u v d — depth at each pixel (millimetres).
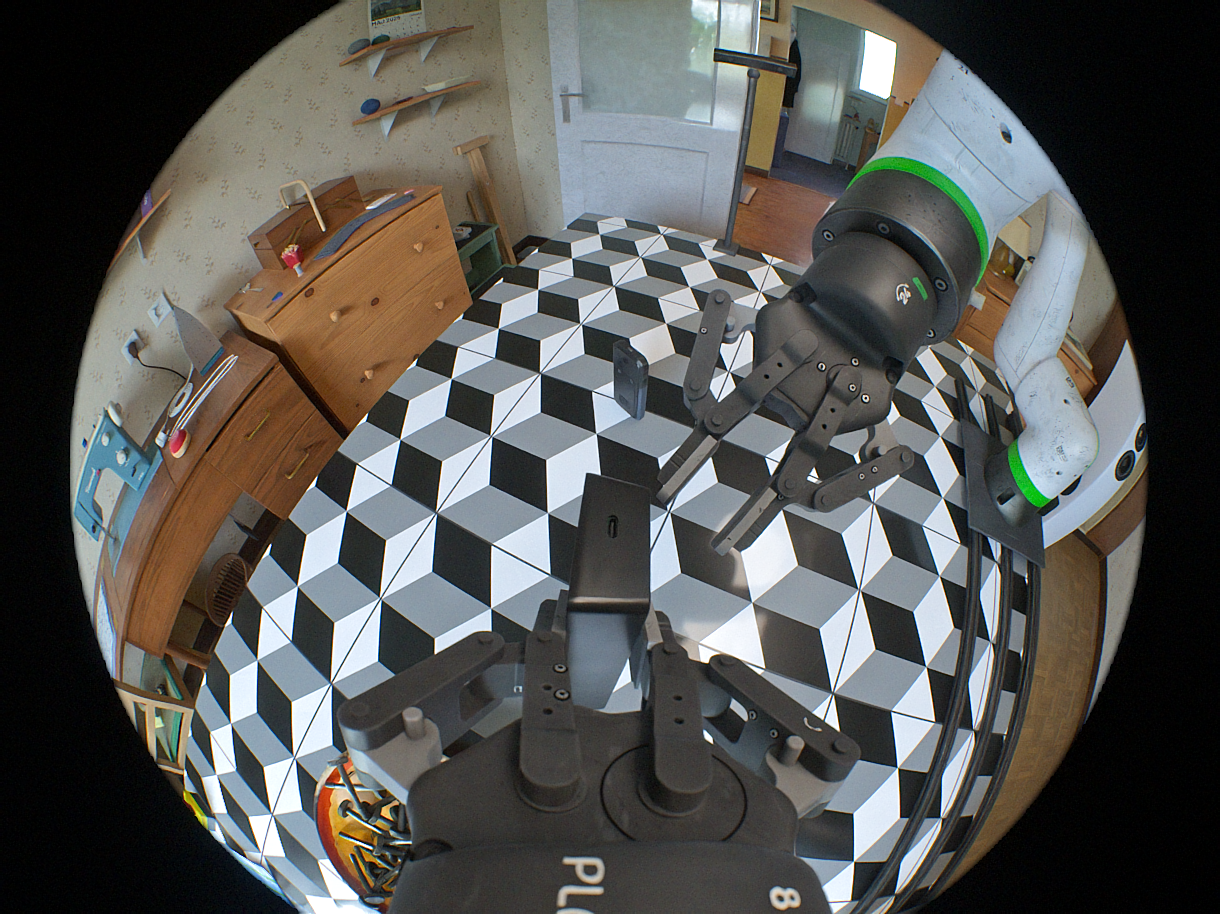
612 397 639
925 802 276
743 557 498
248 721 352
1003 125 58
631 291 792
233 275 805
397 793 62
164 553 539
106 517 486
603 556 132
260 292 791
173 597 569
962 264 129
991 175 102
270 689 387
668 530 521
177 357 711
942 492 535
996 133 70
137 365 549
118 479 546
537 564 499
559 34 978
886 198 137
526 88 1380
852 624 442
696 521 526
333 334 949
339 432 1242
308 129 739
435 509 541
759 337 179
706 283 810
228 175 569
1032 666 352
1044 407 360
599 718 88
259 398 740
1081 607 933
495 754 71
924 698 374
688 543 510
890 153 145
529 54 1196
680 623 457
